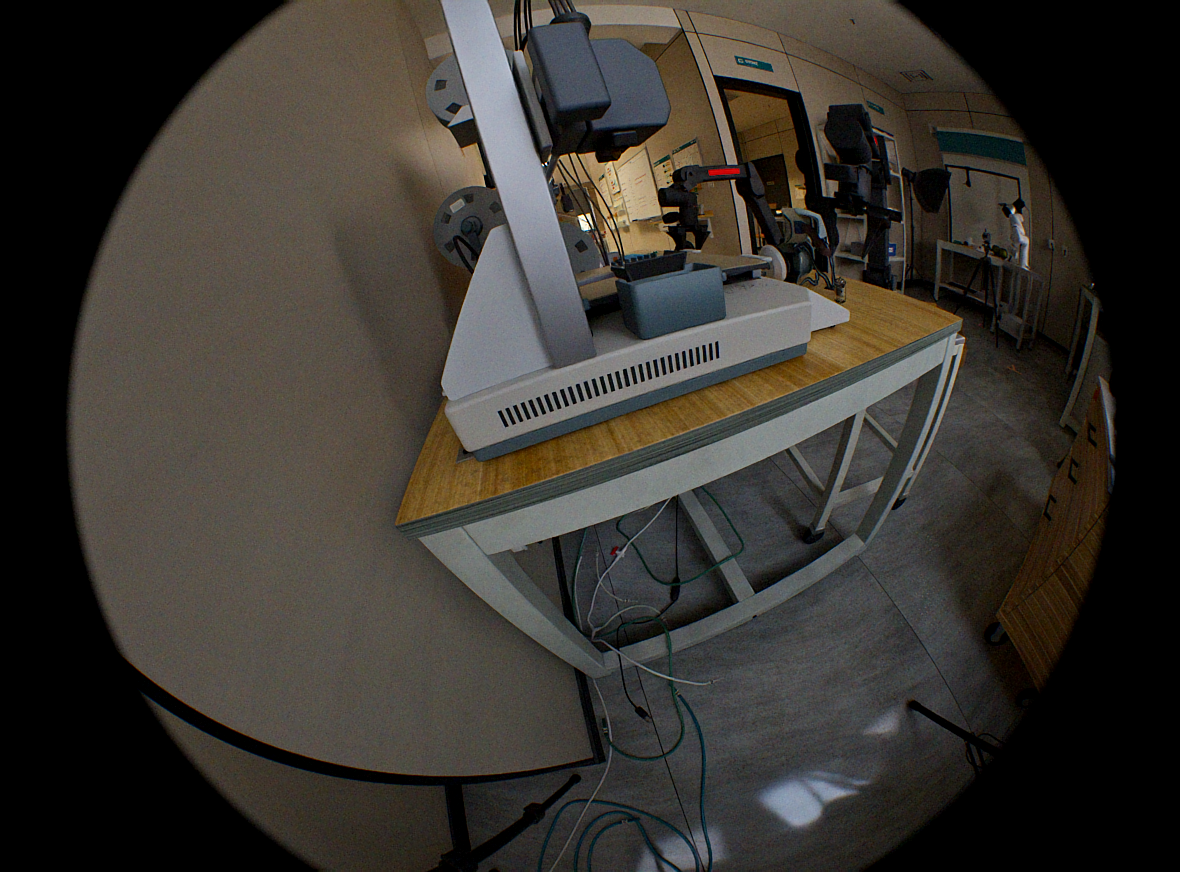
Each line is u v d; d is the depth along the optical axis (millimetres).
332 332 248
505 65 105
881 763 192
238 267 116
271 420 152
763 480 1058
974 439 723
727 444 278
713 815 273
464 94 319
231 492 103
